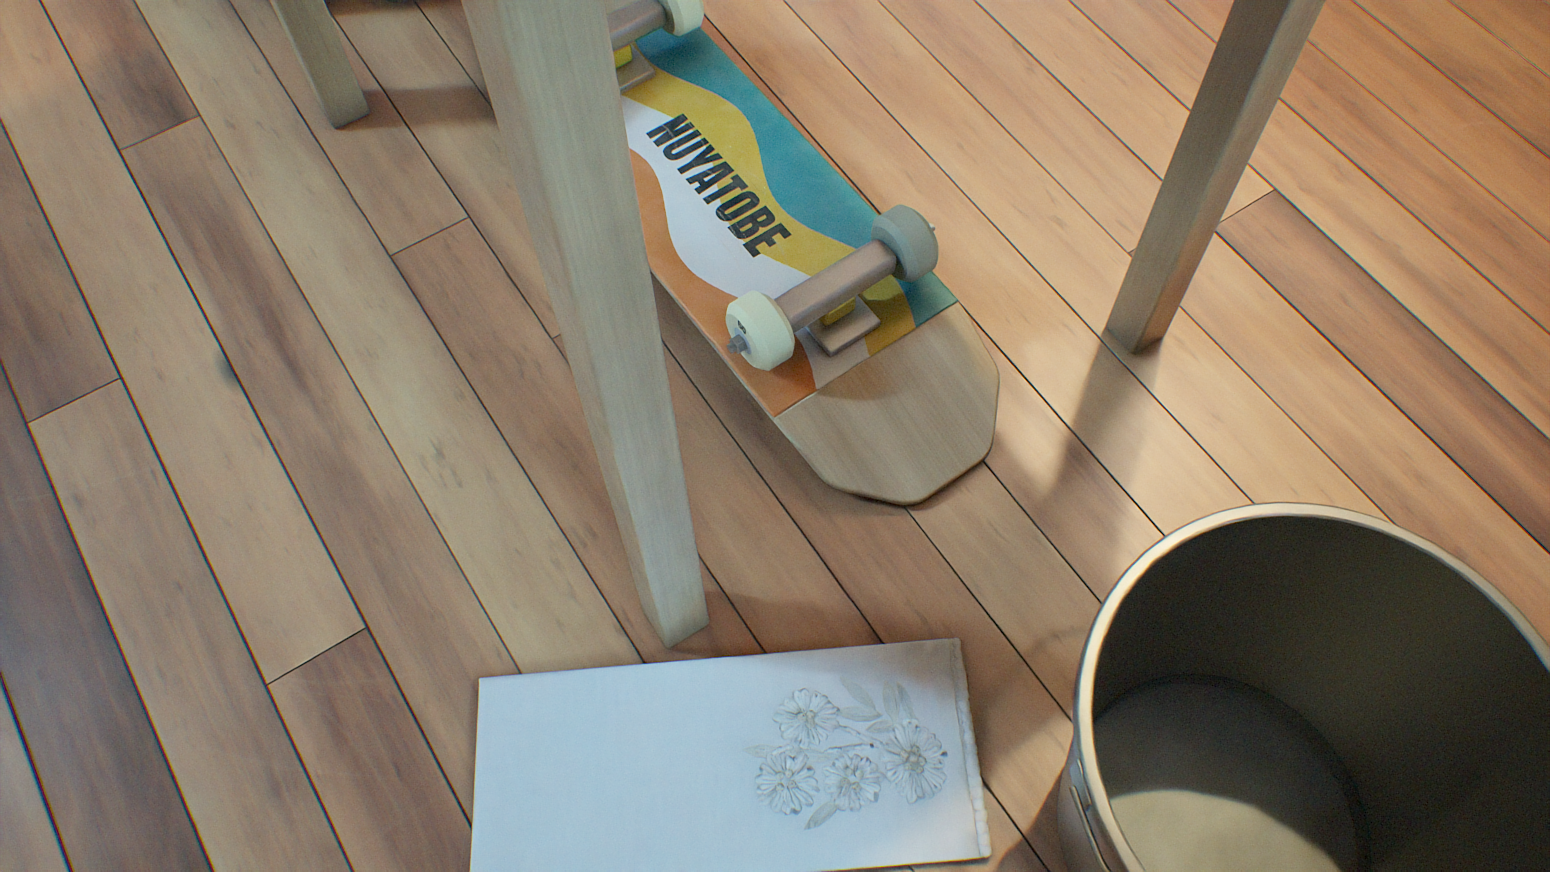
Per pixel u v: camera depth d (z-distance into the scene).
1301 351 1.051
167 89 1.193
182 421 1.014
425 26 1.235
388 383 1.033
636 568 0.824
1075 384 1.034
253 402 1.023
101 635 0.925
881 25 1.238
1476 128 1.175
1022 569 0.953
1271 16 0.731
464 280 1.084
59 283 1.081
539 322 1.063
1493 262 1.098
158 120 1.174
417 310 1.068
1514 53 1.223
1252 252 1.102
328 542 0.962
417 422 1.015
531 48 0.406
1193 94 1.195
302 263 1.093
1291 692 0.863
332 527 0.968
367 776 0.875
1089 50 1.222
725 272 1.037
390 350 1.048
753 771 0.868
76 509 0.975
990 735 0.890
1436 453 1.004
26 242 1.103
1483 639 0.704
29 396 1.025
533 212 0.500
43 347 1.049
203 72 1.204
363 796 0.868
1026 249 1.103
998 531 0.969
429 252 1.099
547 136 0.441
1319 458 1.001
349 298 1.074
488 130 1.169
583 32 0.414
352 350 1.048
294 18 1.054
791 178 1.086
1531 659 0.677
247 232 1.109
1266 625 0.817
